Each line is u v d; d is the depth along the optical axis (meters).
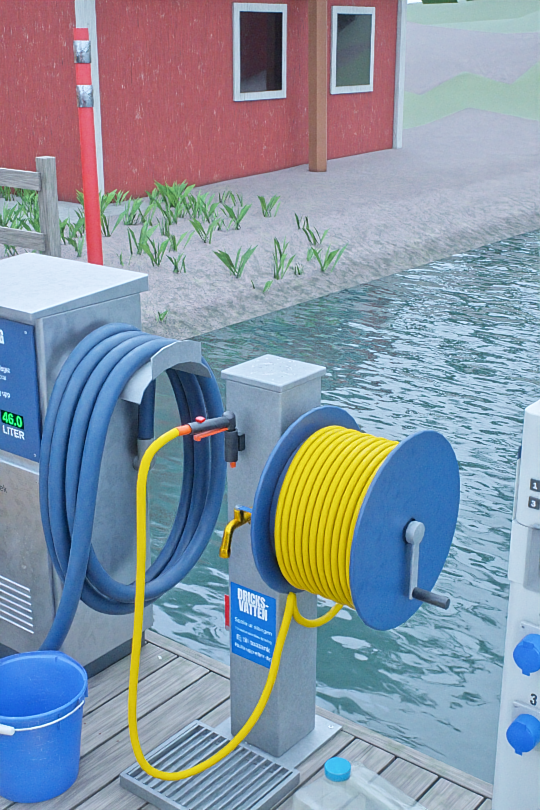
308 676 2.730
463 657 3.972
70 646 2.934
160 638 3.252
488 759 3.415
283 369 2.472
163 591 2.878
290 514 2.326
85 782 2.627
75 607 2.648
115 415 2.888
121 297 2.817
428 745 3.482
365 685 3.802
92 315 2.747
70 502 2.583
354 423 2.580
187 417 2.963
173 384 2.905
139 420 2.928
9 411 2.769
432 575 2.493
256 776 2.593
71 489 2.572
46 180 6.668
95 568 2.674
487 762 3.401
